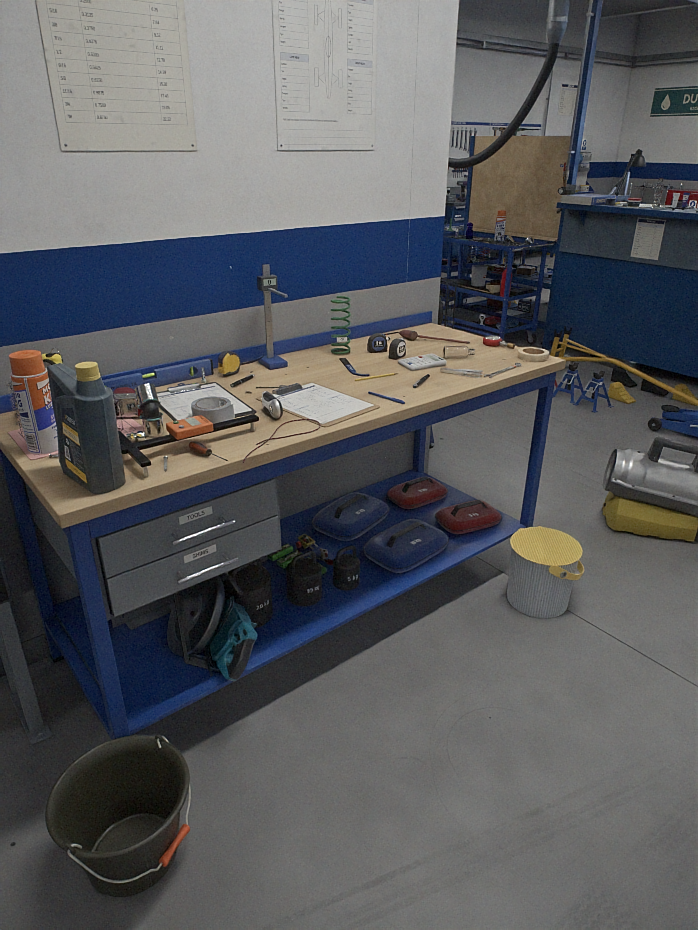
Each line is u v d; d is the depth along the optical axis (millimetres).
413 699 2106
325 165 2275
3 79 1623
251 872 1605
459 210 8675
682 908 1535
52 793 1531
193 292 2135
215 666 1925
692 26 9777
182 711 2057
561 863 1629
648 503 2932
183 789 1544
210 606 1916
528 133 9604
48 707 2068
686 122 10197
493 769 1873
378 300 2645
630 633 2396
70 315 1920
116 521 1490
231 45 1936
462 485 3424
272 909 1528
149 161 1907
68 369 1445
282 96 2086
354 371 2231
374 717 2040
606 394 4429
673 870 1615
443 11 2354
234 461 1613
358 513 2644
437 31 2368
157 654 2000
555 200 5354
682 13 9832
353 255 2487
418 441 3062
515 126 5181
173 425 1643
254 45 1978
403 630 2404
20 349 1867
